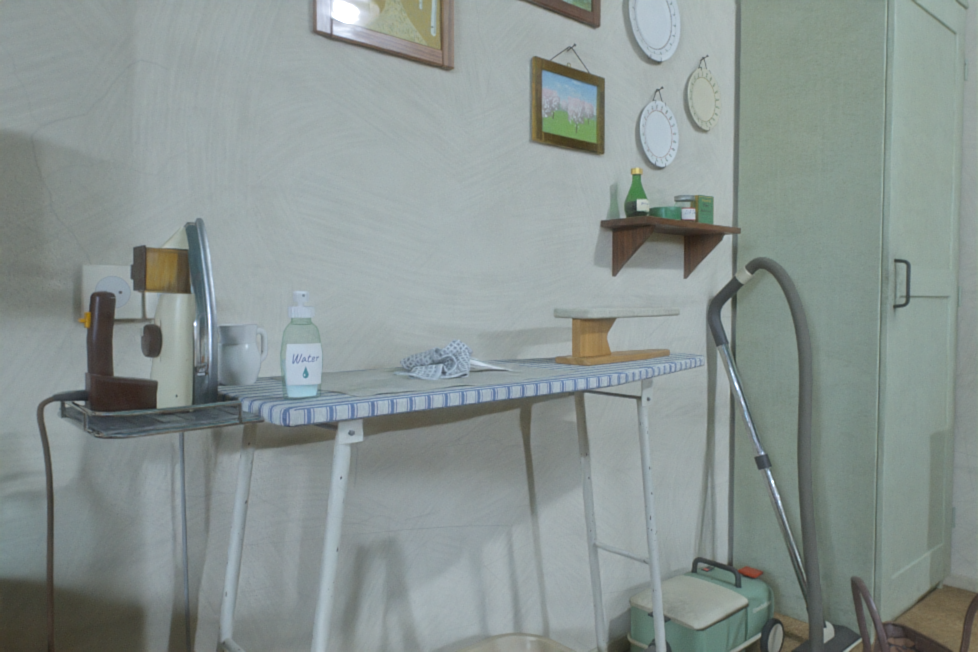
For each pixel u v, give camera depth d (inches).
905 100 80.76
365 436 56.74
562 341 71.64
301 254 52.62
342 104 54.47
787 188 86.52
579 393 62.13
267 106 50.54
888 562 80.87
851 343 81.43
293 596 53.05
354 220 55.47
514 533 68.03
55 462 42.55
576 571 74.15
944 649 61.34
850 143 80.93
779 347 87.81
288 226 51.87
